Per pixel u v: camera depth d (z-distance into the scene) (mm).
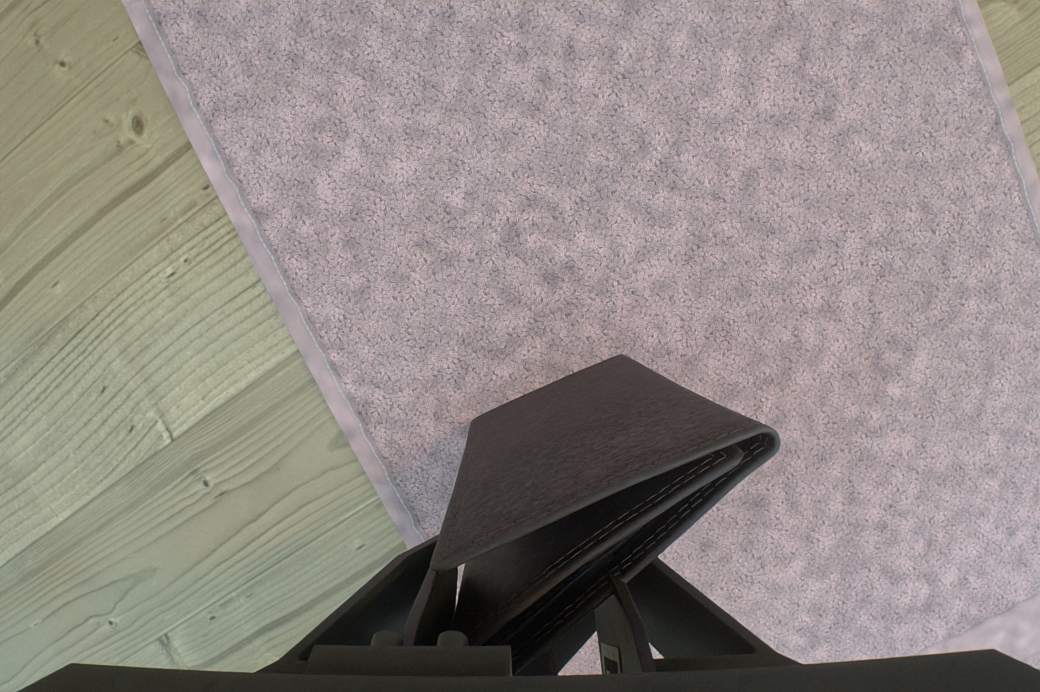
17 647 209
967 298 182
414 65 174
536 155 177
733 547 195
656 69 173
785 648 200
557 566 83
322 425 195
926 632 199
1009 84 176
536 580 85
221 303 189
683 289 183
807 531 194
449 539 93
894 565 196
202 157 178
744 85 174
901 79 173
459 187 179
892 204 178
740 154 177
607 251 181
